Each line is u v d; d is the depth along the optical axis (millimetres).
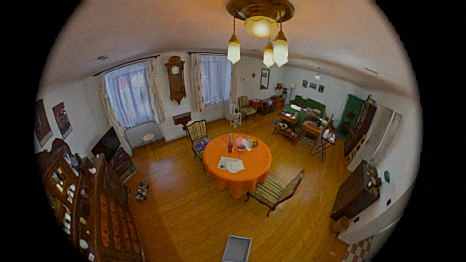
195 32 1033
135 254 370
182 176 2027
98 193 502
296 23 558
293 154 2578
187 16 580
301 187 1721
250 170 1333
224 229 1190
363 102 1692
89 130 1072
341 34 352
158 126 2855
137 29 506
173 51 1942
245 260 666
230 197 1691
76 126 645
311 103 4620
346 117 2874
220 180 1270
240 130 3608
